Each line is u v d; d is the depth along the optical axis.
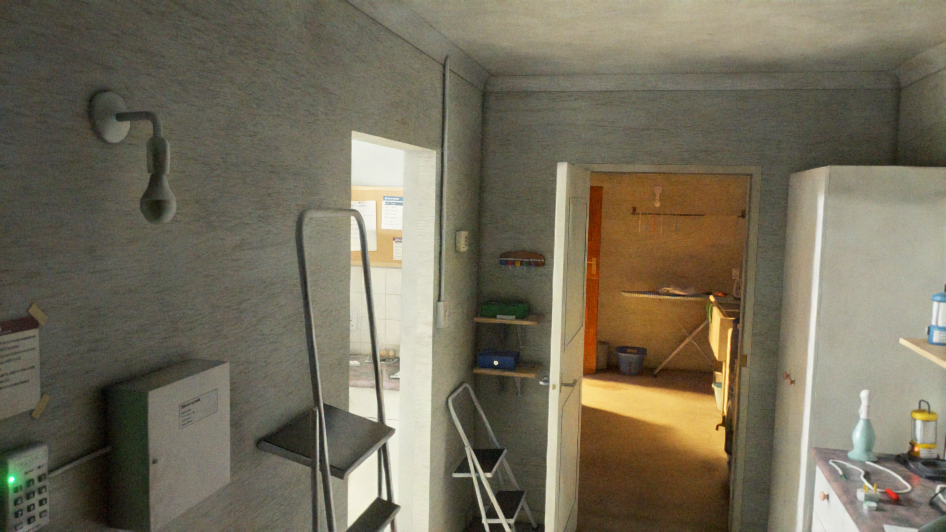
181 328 1.551
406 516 3.471
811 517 3.062
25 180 1.149
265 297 1.886
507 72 3.935
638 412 6.569
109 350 1.345
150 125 1.427
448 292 3.612
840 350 2.985
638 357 7.909
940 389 2.914
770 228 3.854
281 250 1.956
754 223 3.870
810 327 3.086
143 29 1.395
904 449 2.961
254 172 1.807
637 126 3.963
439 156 3.356
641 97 3.947
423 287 3.361
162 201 1.282
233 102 1.703
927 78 3.307
